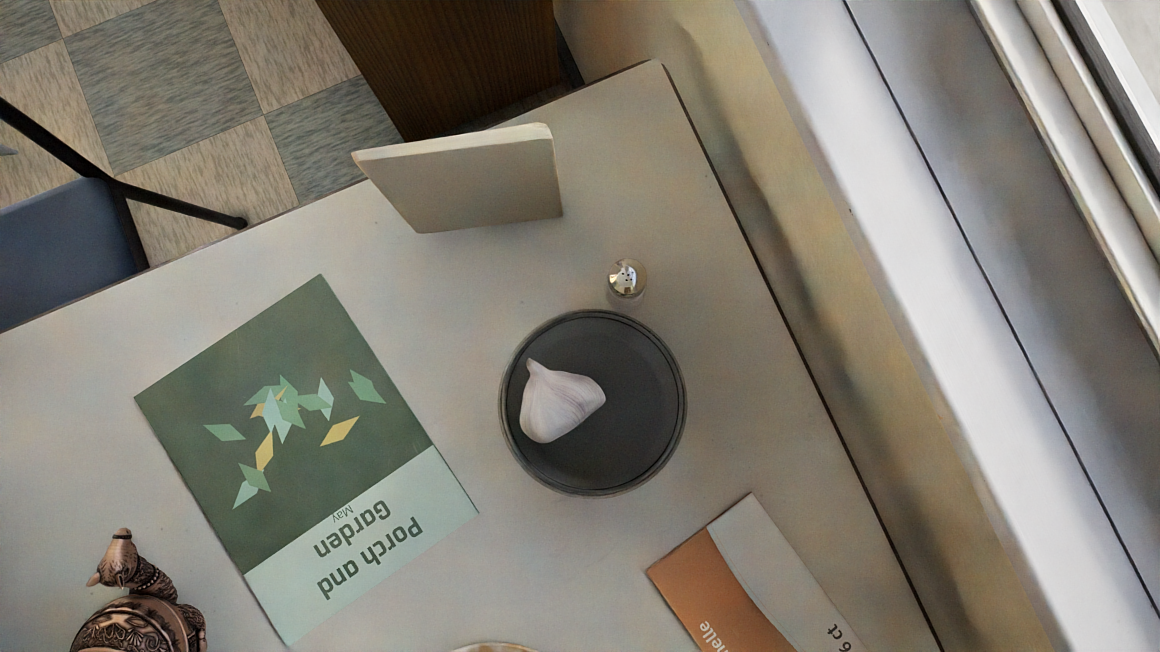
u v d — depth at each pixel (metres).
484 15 1.236
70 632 0.735
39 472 0.754
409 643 0.731
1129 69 0.453
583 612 0.734
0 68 1.594
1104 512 0.446
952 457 0.614
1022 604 0.604
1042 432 0.450
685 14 0.778
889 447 0.737
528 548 0.741
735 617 0.726
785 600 0.727
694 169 0.786
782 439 0.752
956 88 0.476
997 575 0.626
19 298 1.050
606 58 1.206
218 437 0.752
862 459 0.829
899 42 0.480
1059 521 0.443
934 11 0.482
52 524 0.748
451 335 0.767
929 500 0.697
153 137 1.573
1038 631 0.597
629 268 0.685
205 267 0.777
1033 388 0.453
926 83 0.476
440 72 1.345
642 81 0.798
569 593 0.736
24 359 0.768
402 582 0.738
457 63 1.340
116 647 0.653
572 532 0.743
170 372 0.760
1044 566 0.440
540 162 0.621
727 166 0.853
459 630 0.732
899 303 0.461
